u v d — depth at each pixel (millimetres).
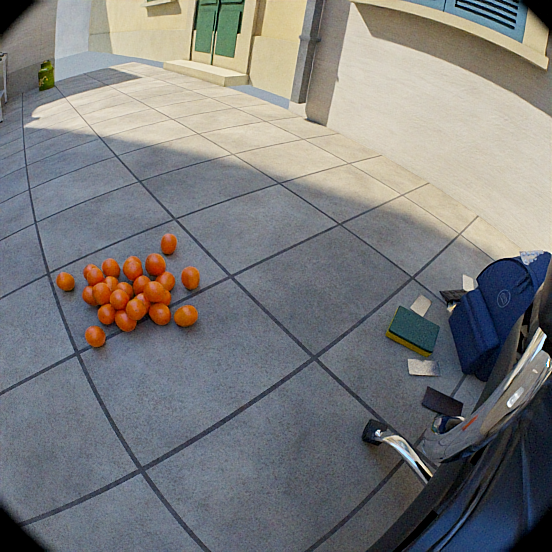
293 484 610
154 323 869
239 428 695
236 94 2629
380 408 769
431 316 1022
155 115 2068
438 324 1000
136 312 779
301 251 1168
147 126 1897
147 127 1884
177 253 1079
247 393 764
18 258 947
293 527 532
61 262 971
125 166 1480
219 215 1260
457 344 925
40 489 457
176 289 968
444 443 158
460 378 851
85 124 1923
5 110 2478
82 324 819
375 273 1138
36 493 445
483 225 1556
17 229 1056
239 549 480
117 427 637
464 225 1508
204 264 1059
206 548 471
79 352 755
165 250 1040
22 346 716
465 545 126
